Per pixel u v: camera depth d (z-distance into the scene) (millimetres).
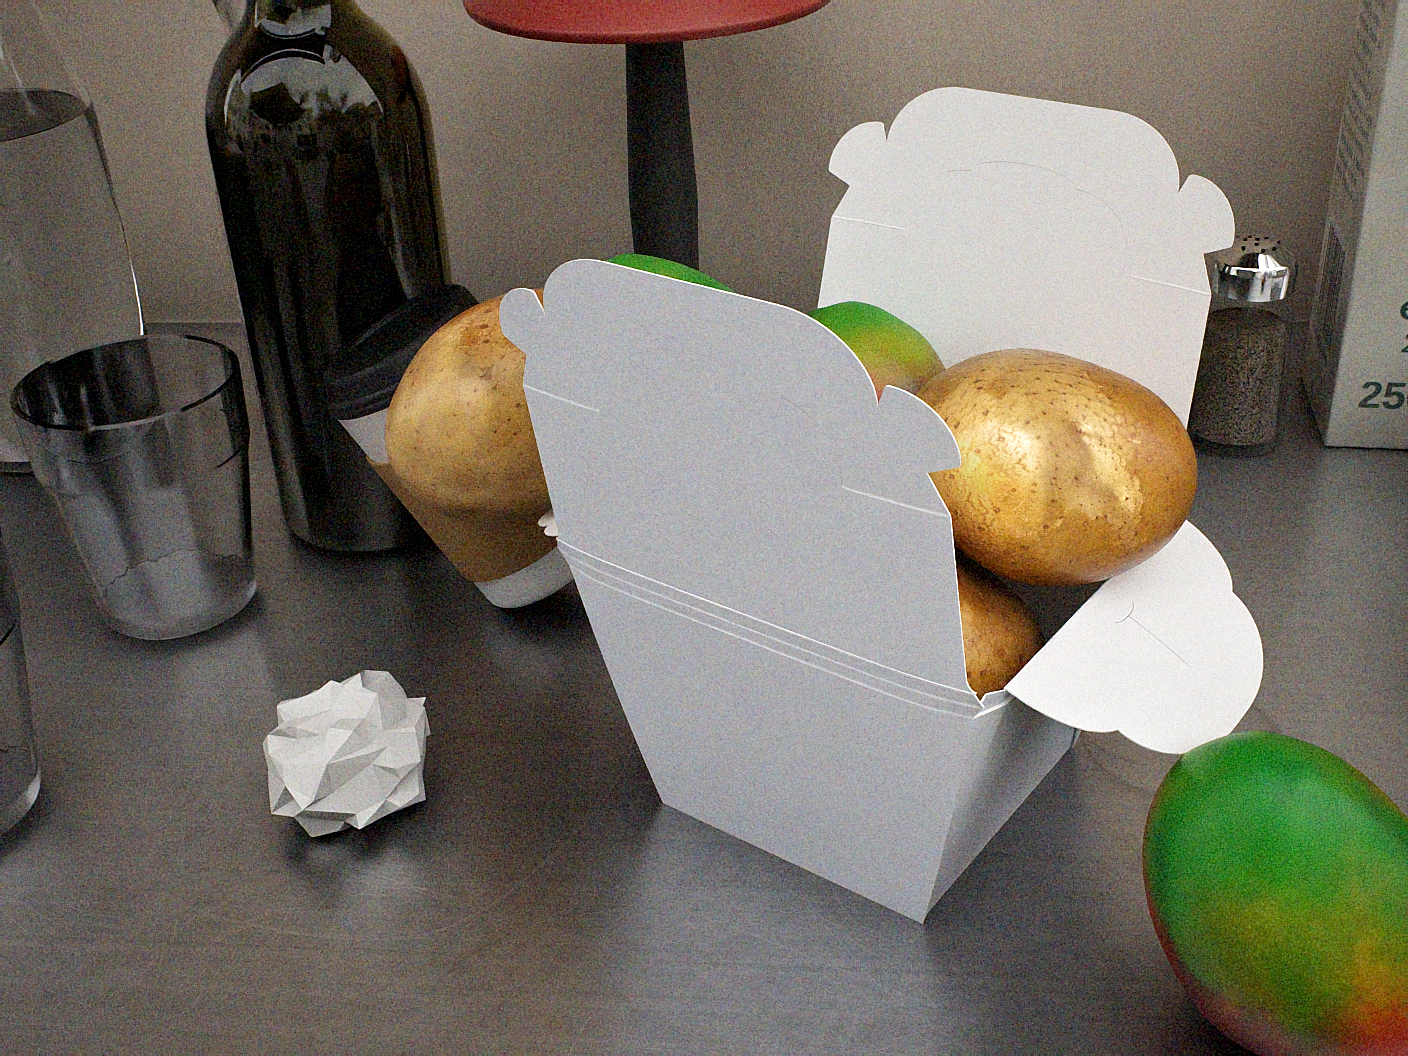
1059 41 735
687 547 415
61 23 773
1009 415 404
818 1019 425
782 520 386
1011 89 748
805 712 427
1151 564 441
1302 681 542
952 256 498
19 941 462
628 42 579
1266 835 366
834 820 449
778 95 759
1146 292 464
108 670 576
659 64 643
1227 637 432
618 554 436
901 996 431
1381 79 606
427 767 522
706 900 465
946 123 490
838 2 735
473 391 472
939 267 501
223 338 827
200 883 480
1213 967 380
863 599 385
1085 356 479
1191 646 424
